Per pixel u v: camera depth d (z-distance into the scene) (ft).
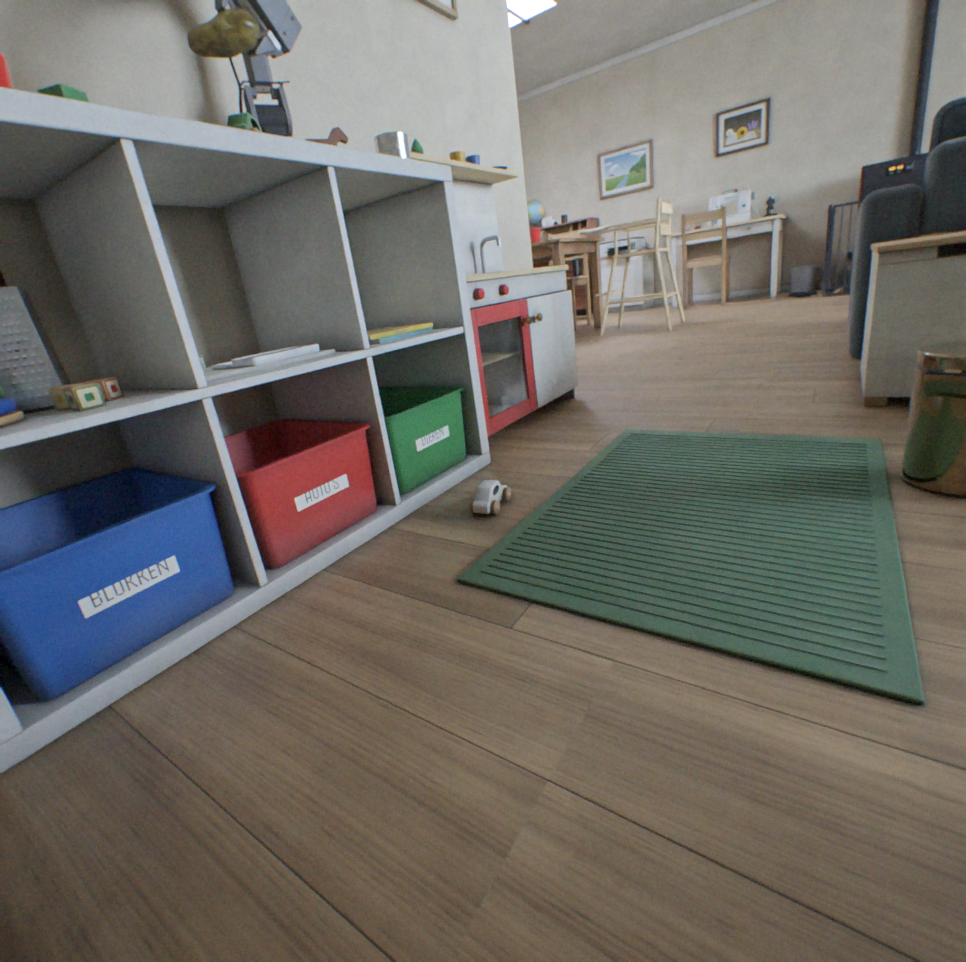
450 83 5.866
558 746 1.787
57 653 2.207
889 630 2.054
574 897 1.345
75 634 2.255
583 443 4.951
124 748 2.059
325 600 2.907
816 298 14.211
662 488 3.644
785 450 4.004
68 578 2.211
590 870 1.401
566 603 2.526
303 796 1.740
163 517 2.508
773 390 5.801
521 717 1.929
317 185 3.182
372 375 3.504
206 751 1.985
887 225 5.278
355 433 3.484
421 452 4.085
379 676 2.251
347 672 2.305
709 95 16.700
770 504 3.194
